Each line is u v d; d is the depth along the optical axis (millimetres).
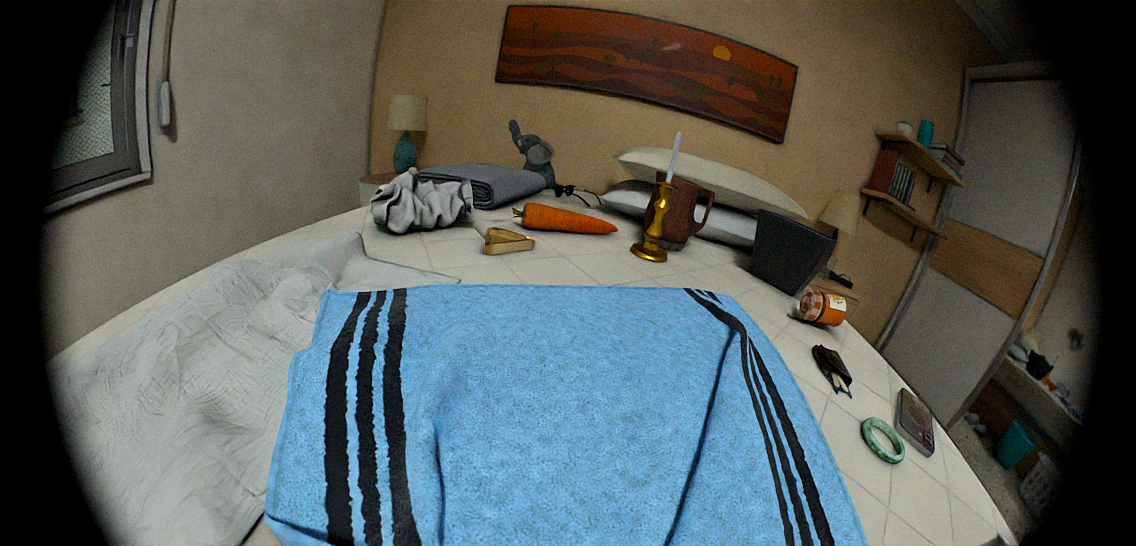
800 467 177
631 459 186
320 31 791
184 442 61
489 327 297
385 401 179
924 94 674
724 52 943
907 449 175
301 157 1009
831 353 333
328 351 174
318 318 234
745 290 552
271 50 608
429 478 129
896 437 185
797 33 819
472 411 201
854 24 686
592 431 206
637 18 956
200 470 59
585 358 284
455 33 1118
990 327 483
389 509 116
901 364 1067
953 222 777
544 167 1104
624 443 199
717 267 654
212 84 426
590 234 690
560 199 1028
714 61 972
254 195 805
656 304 416
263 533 69
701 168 759
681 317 391
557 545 124
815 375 309
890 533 97
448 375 204
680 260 642
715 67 983
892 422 219
